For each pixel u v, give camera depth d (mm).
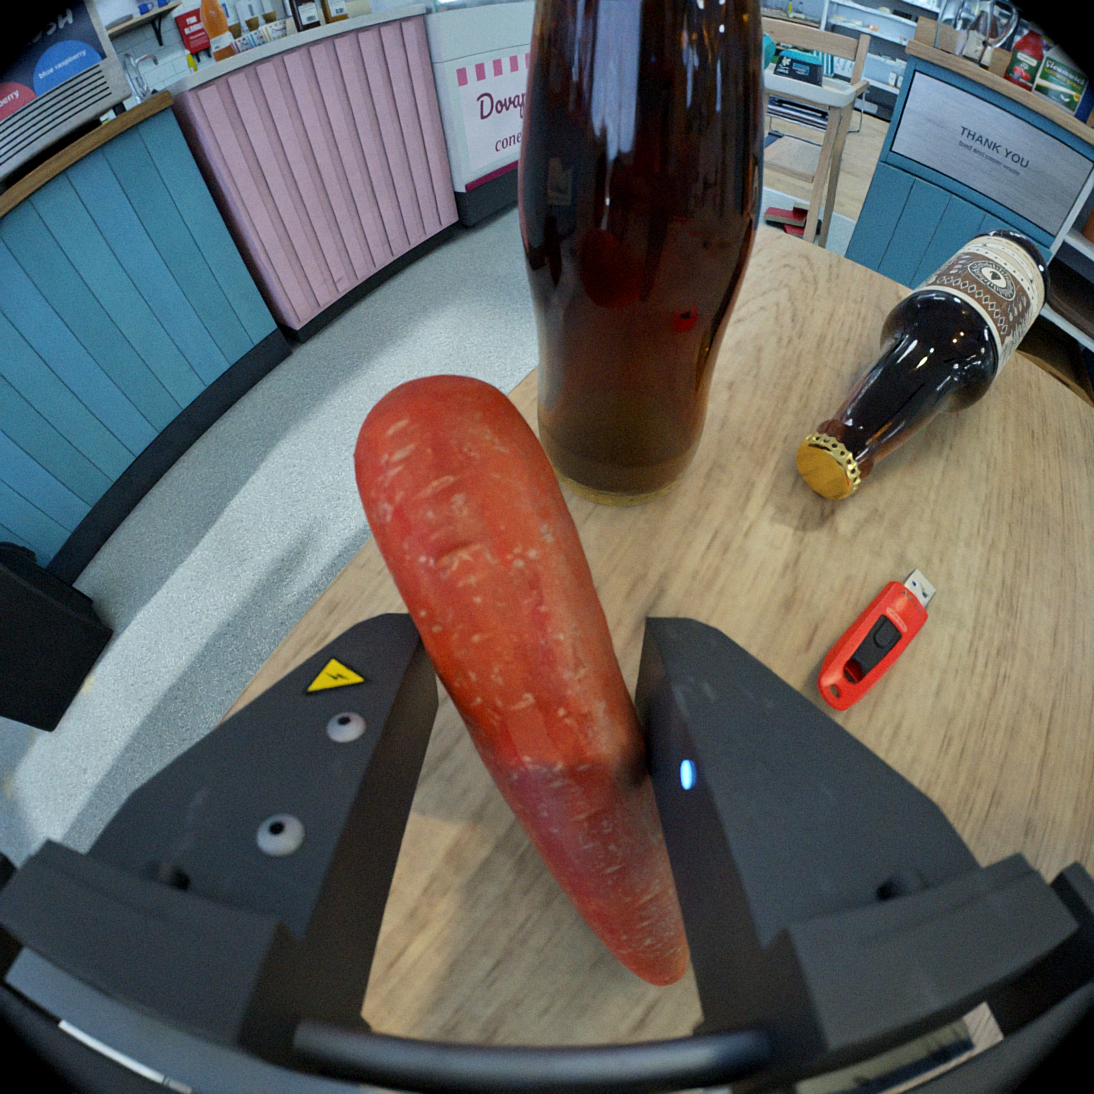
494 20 1052
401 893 118
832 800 53
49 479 873
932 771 121
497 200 1652
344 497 1103
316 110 922
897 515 167
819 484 167
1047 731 118
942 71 463
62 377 798
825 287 244
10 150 418
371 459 83
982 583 150
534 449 89
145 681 899
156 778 51
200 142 774
